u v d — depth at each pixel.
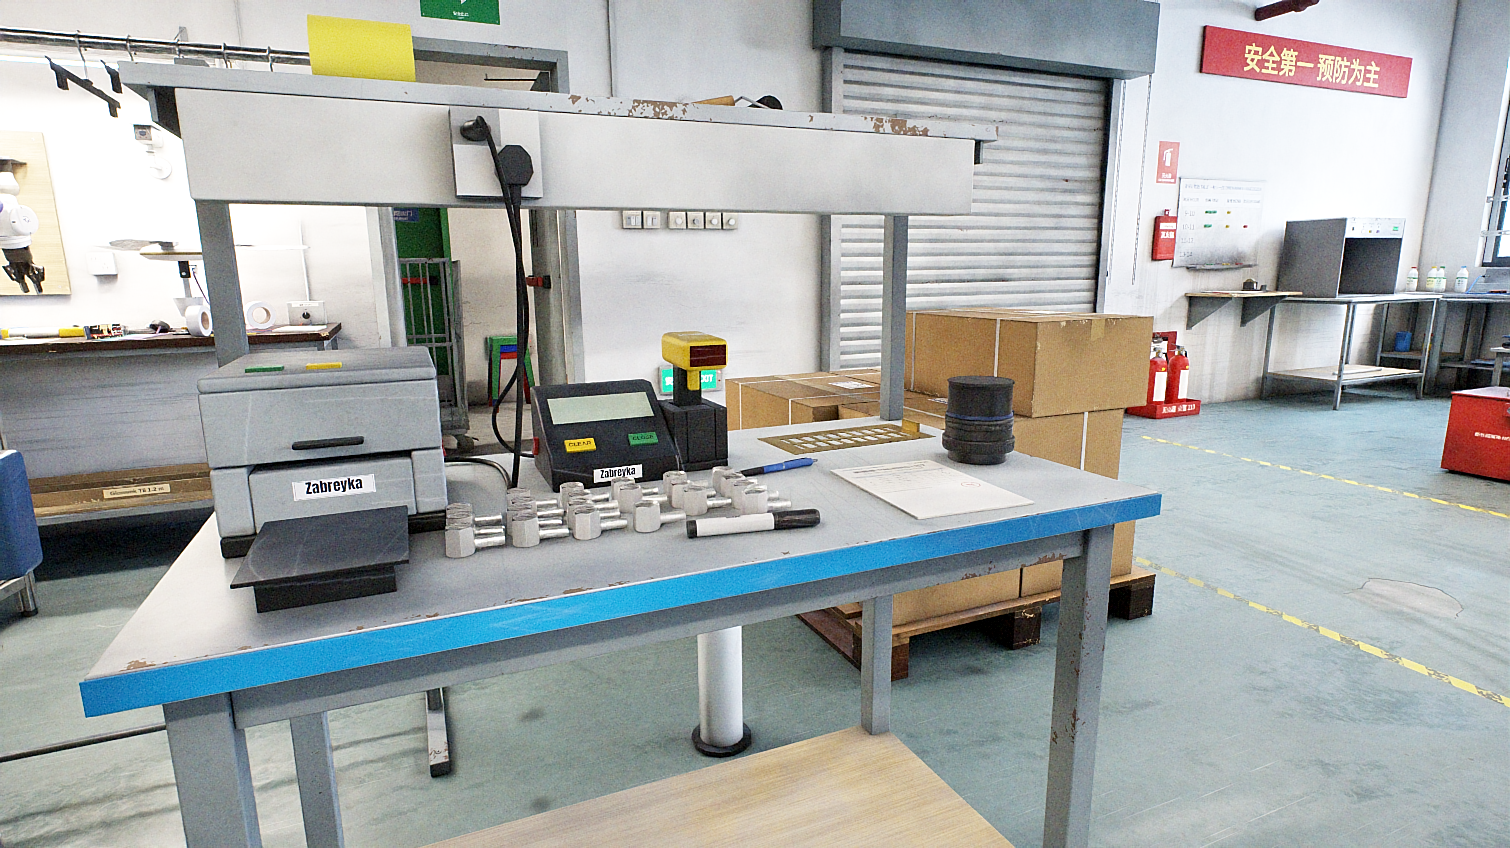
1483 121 6.269
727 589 0.692
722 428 1.021
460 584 0.658
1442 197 6.558
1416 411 5.570
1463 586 2.570
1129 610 2.351
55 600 2.613
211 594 0.644
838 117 0.983
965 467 1.019
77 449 3.243
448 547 0.718
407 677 0.633
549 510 0.817
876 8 4.000
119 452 3.302
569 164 0.864
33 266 2.797
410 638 0.590
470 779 1.658
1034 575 2.213
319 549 0.654
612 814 1.221
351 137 0.777
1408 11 6.125
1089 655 0.944
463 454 4.647
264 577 0.595
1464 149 6.396
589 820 1.208
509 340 5.995
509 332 6.395
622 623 0.701
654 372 4.182
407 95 0.790
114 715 1.920
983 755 1.716
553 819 1.211
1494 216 6.338
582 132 0.863
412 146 0.800
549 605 0.629
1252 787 1.599
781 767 1.330
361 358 0.837
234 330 0.935
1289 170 5.899
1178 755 1.706
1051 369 2.104
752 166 0.949
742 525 0.769
